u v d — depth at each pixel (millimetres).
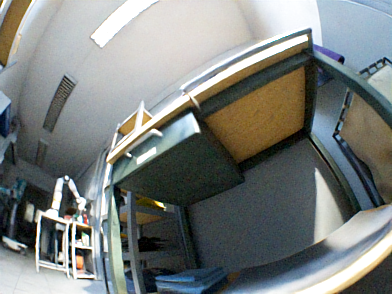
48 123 1700
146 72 1875
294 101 550
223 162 537
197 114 444
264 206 707
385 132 232
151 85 2070
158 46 1614
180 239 799
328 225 468
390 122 129
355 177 479
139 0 989
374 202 329
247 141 701
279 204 669
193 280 304
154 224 974
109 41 1279
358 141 424
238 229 711
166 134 448
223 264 633
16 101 917
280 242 562
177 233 851
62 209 2796
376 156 320
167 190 618
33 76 975
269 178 770
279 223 618
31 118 1442
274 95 505
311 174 646
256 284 273
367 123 328
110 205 448
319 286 124
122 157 544
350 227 281
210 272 375
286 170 738
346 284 78
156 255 573
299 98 540
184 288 303
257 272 383
